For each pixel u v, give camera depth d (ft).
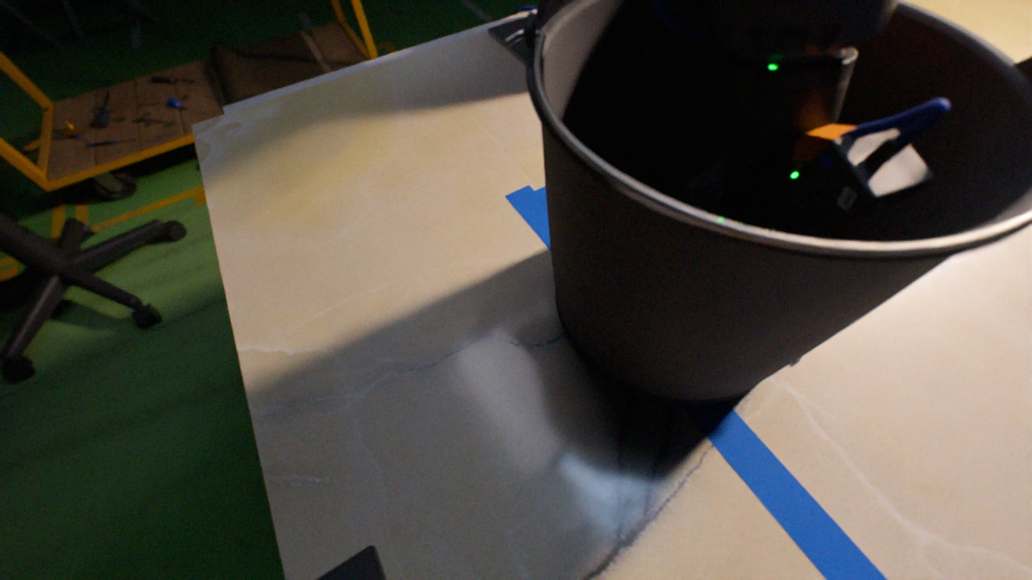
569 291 1.167
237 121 2.268
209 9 8.789
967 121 0.894
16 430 3.821
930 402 1.307
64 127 5.376
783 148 1.019
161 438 3.747
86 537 3.315
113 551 3.256
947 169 0.925
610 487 1.199
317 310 1.568
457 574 1.093
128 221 5.311
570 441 1.275
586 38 1.106
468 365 1.425
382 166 2.021
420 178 1.964
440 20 8.163
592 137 1.386
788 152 1.027
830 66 0.824
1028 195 0.636
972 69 0.887
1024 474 1.182
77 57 7.801
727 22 0.845
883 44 1.040
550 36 0.952
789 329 0.809
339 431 1.312
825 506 1.155
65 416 3.885
